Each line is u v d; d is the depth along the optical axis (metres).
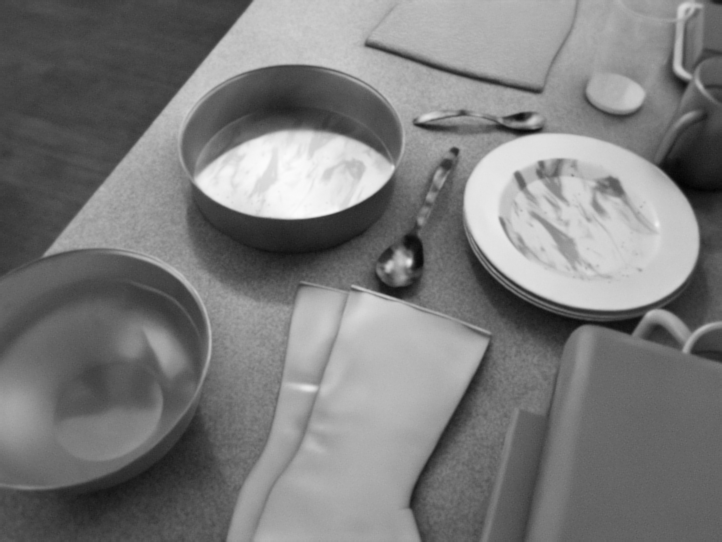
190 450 0.472
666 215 0.582
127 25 2.295
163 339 0.500
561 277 0.540
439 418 0.478
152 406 0.488
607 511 0.268
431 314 0.529
